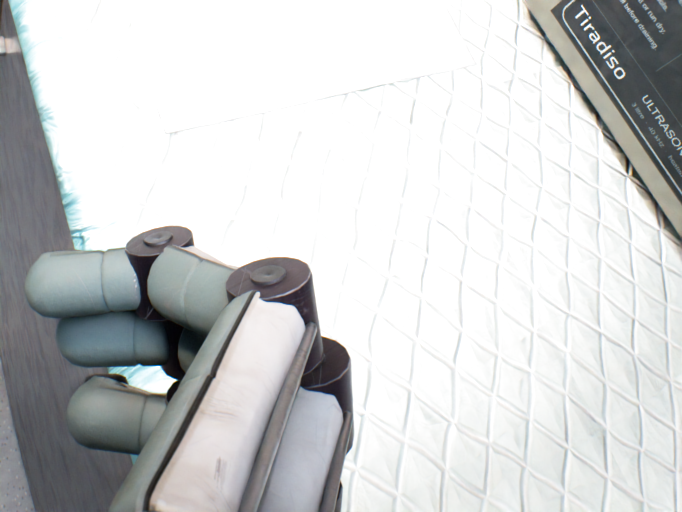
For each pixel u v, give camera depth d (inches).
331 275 15.02
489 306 15.81
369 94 17.72
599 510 14.29
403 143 17.30
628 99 18.40
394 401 14.11
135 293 5.97
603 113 19.16
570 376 15.58
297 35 17.88
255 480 3.71
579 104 19.84
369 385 14.11
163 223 14.45
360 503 12.98
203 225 14.69
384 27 18.93
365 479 13.22
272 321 4.76
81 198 14.21
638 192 18.88
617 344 16.35
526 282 16.42
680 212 17.87
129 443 6.18
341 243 15.46
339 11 18.68
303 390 5.21
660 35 17.34
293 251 15.02
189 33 16.86
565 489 14.29
